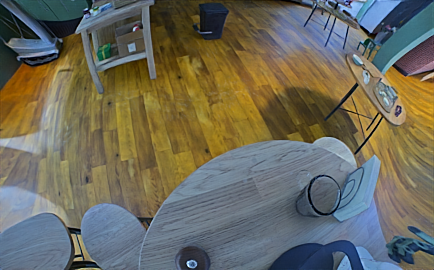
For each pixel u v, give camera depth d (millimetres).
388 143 1924
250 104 1890
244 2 3215
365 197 327
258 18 2867
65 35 2441
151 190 1398
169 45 2238
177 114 1748
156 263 346
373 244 377
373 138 1906
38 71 1936
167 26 2475
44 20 2171
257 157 495
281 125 1810
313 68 2340
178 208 414
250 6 3129
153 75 1892
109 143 1538
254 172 474
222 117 1781
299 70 2264
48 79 1866
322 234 406
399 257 302
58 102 1684
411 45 2307
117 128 1615
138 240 600
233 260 369
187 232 391
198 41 2324
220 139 1669
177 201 422
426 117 2435
